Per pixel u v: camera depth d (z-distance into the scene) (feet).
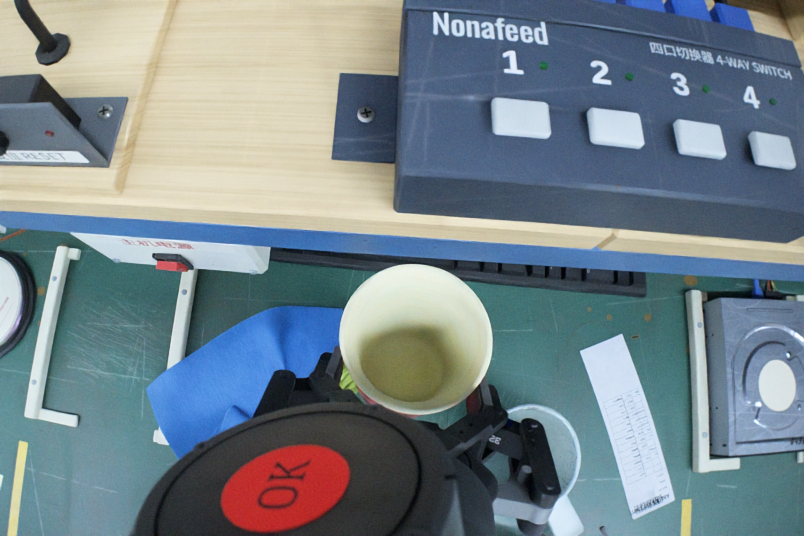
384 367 1.230
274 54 0.668
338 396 0.750
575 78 0.503
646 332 1.613
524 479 0.646
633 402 1.539
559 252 0.650
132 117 0.621
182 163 0.622
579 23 0.529
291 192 0.600
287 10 0.693
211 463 0.307
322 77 0.650
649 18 0.528
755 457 1.432
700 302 1.586
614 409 1.538
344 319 0.949
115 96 0.632
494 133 0.487
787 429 1.340
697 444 1.443
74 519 1.518
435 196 0.524
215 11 0.701
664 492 1.432
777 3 0.672
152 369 1.676
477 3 0.542
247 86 0.653
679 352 1.580
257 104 0.643
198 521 0.251
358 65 0.654
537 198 0.501
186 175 0.616
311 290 1.735
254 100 0.645
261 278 1.759
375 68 0.651
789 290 1.612
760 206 0.449
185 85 0.660
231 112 0.641
